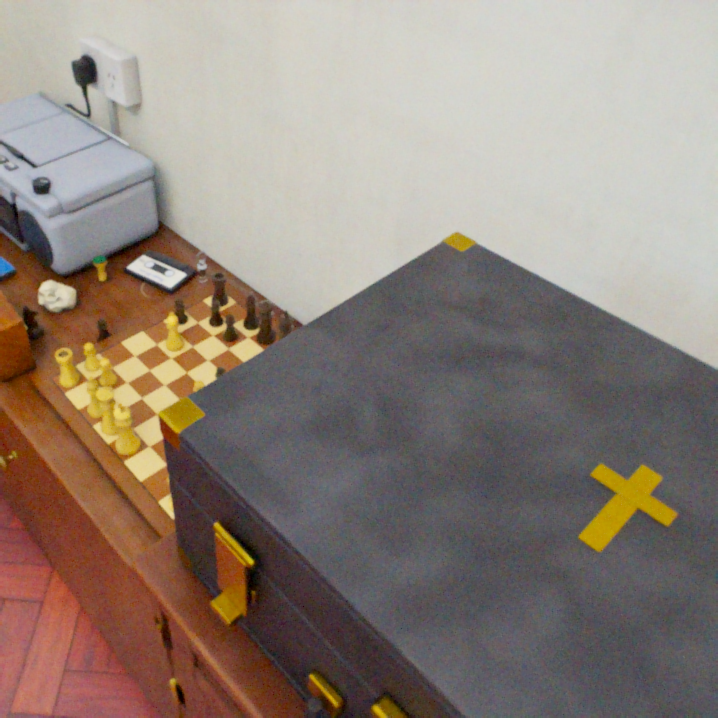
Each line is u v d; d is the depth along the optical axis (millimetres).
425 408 418
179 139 1049
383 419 411
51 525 1080
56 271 1067
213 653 477
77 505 790
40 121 1173
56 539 1108
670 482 379
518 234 661
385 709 333
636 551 348
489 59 603
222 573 425
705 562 344
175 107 1017
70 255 1046
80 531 901
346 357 450
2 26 1359
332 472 382
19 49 1347
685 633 317
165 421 410
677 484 378
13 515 1482
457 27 612
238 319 991
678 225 544
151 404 869
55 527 1057
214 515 419
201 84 942
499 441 399
